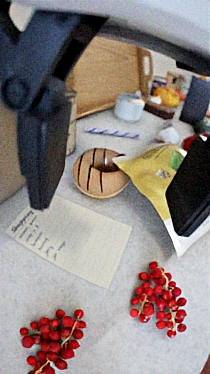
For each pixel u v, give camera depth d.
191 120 0.521
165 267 0.174
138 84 0.644
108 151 0.254
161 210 0.190
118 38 0.051
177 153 0.211
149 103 0.533
